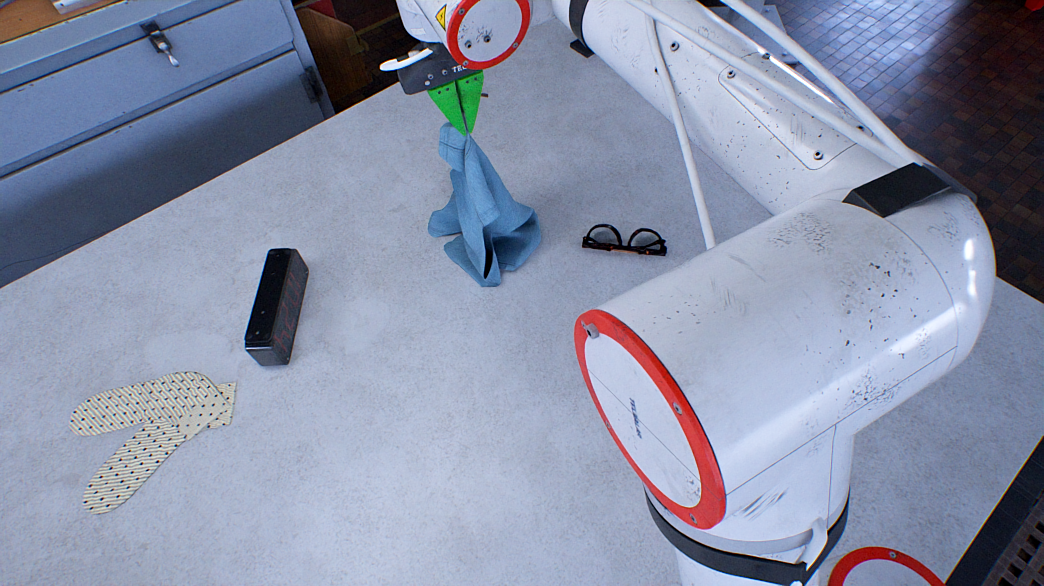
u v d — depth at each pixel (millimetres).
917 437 804
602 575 717
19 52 1023
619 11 431
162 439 823
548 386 859
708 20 398
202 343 914
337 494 779
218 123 1362
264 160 1140
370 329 920
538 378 866
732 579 327
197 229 1045
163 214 1067
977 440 801
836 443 254
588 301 940
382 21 2765
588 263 983
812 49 2567
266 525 759
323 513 766
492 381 865
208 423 833
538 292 952
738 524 276
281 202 1077
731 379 227
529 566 724
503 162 1123
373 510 766
